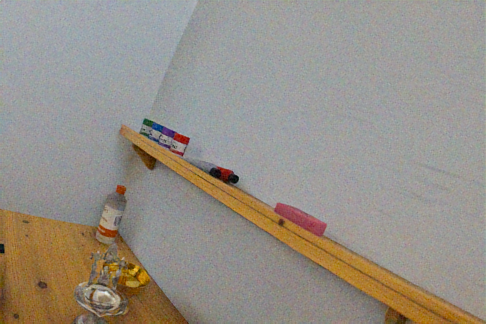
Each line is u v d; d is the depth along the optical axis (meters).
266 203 0.564
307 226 0.415
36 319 0.422
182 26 0.955
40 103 0.756
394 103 0.437
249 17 0.738
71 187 0.881
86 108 0.846
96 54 0.816
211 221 0.653
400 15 0.455
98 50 0.816
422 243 0.364
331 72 0.531
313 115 0.538
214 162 0.692
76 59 0.784
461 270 0.320
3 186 0.744
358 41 0.505
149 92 0.958
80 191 0.903
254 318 0.517
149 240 0.803
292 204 0.525
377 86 0.463
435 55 0.402
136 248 0.841
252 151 0.620
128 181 0.966
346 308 0.413
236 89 0.702
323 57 0.551
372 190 0.433
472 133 0.347
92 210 0.946
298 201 0.518
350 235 0.440
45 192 0.831
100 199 0.954
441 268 0.338
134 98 0.932
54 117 0.793
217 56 0.789
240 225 0.595
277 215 0.418
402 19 0.451
